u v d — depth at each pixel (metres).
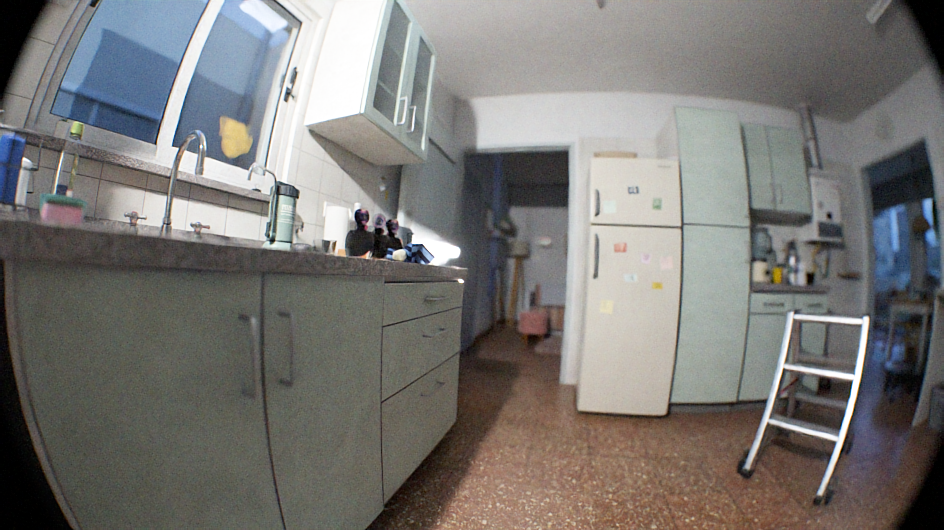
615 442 1.482
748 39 1.418
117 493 0.172
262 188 1.050
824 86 1.460
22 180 0.159
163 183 0.652
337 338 0.670
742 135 1.872
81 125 0.289
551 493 1.082
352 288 0.722
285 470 0.489
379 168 1.777
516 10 1.684
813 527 0.480
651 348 1.731
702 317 1.729
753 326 1.636
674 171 1.744
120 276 0.243
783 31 1.195
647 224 1.783
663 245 1.747
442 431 1.324
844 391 1.474
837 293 1.788
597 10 1.584
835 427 1.056
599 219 1.866
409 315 1.009
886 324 1.868
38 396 0.102
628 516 0.893
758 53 1.502
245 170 0.974
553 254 5.549
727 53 1.633
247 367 0.438
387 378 0.880
